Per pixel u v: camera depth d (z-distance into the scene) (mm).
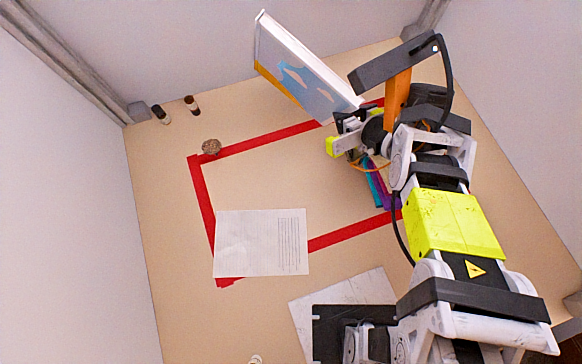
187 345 544
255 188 650
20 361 280
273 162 671
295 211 632
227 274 586
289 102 727
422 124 357
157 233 614
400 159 323
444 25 731
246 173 662
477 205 277
